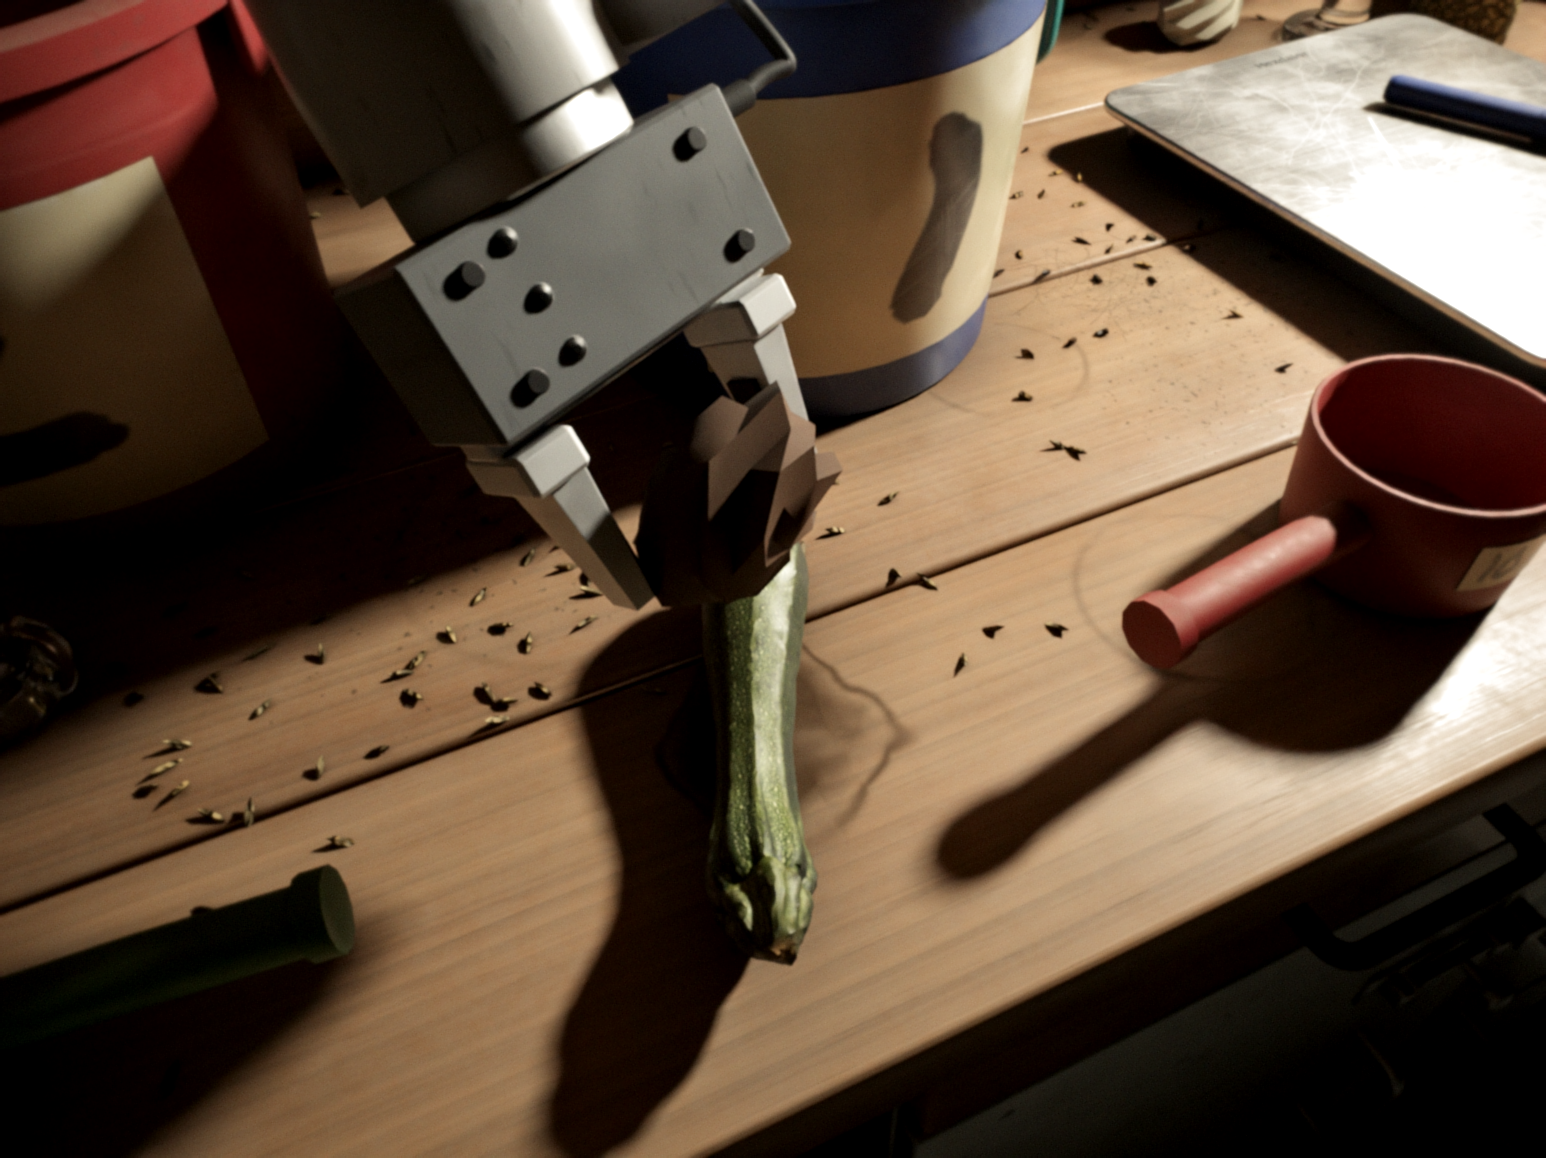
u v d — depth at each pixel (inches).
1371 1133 44.02
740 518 11.43
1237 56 30.23
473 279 9.71
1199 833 13.84
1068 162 26.28
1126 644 15.99
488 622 16.74
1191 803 14.14
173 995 11.24
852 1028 12.31
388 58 9.10
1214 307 21.89
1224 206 24.15
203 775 14.98
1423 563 15.21
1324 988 24.34
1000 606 16.58
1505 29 29.14
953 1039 12.29
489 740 15.22
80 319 14.96
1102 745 14.80
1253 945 19.45
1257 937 19.21
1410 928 17.39
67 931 13.45
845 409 19.59
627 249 10.66
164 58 14.30
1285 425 19.30
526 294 10.09
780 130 15.46
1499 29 29.15
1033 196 25.20
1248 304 21.86
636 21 10.59
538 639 16.47
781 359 12.48
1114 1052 20.32
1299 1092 32.52
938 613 16.53
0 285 14.16
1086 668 15.71
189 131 14.98
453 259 9.66
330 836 14.24
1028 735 14.95
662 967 12.87
